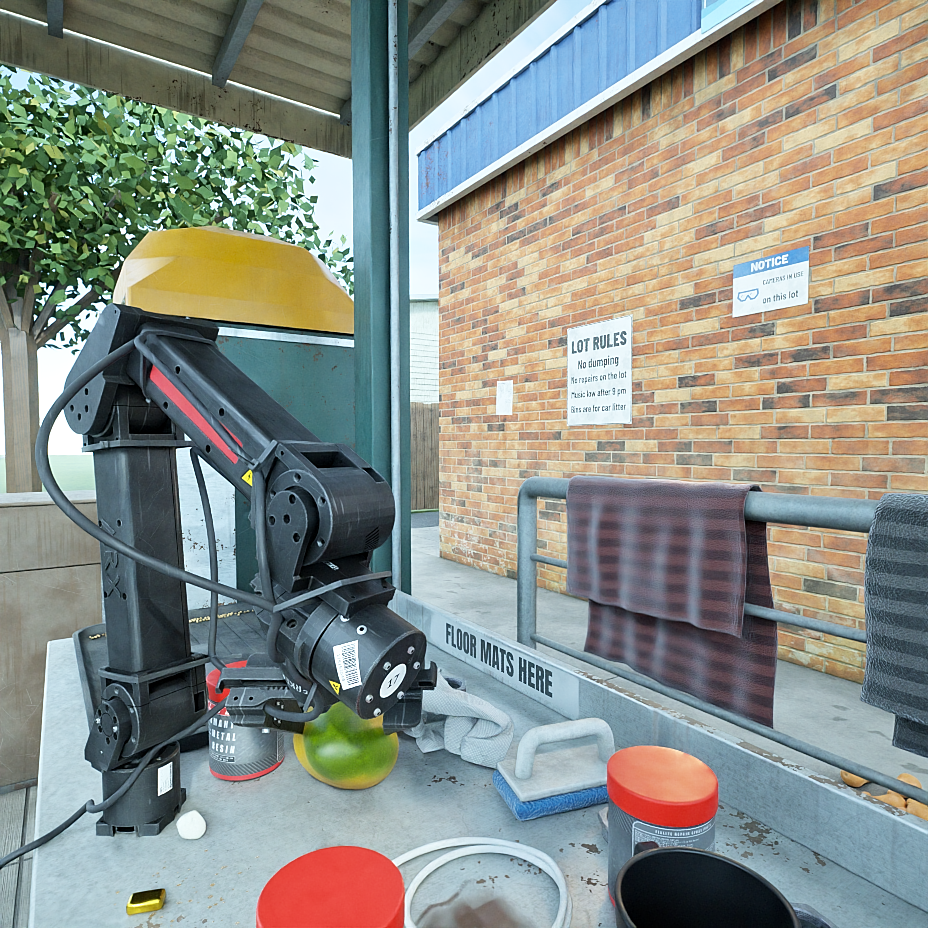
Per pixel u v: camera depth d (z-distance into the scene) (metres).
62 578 2.015
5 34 2.329
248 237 1.420
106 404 0.479
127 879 0.461
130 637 0.493
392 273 1.211
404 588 1.273
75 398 0.493
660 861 0.355
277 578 0.375
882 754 2.190
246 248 1.390
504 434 5.037
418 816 0.538
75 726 0.710
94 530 0.334
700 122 3.442
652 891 0.353
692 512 0.918
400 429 1.255
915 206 2.593
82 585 2.047
